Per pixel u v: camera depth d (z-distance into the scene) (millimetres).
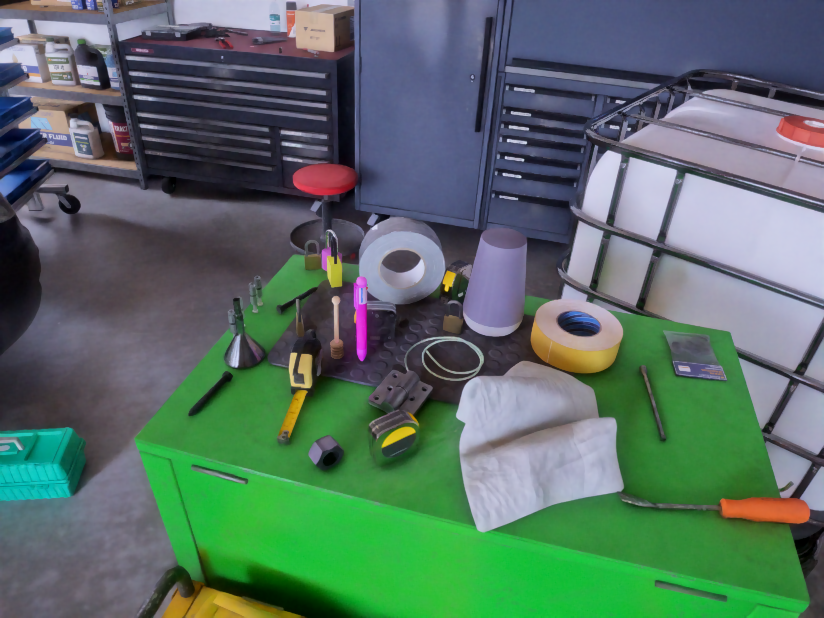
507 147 2958
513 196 3064
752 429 828
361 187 3293
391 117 3026
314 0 3559
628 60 2596
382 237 960
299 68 3115
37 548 1729
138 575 1682
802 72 2436
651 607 685
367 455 761
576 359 890
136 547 1757
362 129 3103
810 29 2342
